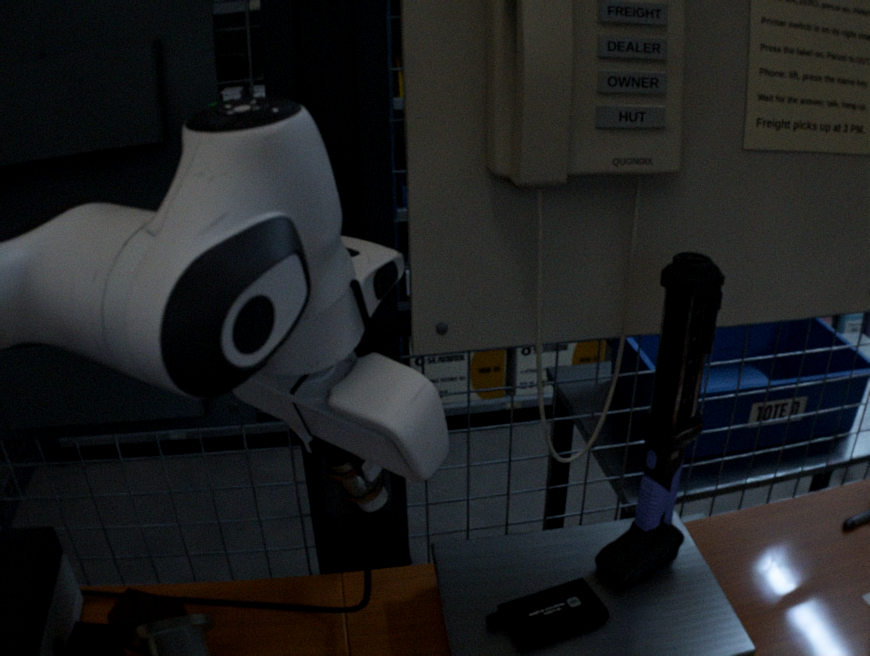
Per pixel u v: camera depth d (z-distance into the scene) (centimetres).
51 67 57.3
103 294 36.5
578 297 77.1
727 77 68.9
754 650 63.6
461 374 266.4
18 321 37.8
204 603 79.8
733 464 108.4
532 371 270.6
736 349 135.5
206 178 37.5
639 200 73.5
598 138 65.9
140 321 35.3
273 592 82.4
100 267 36.9
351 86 65.0
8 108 58.0
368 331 50.9
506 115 63.8
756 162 73.5
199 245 36.1
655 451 69.5
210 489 83.6
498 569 77.4
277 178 39.4
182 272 35.1
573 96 63.8
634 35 62.0
